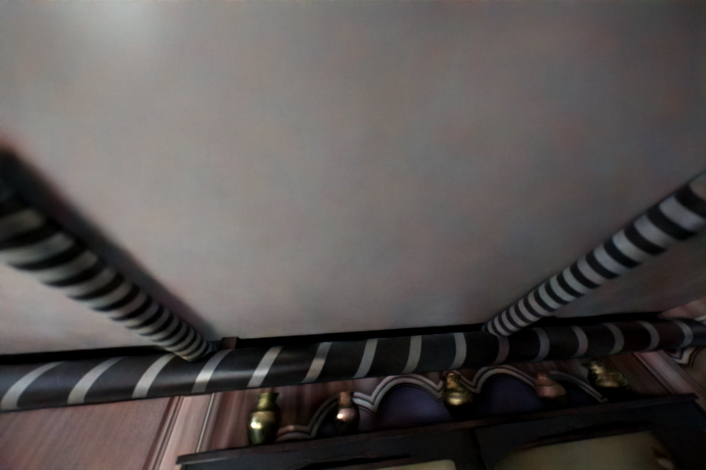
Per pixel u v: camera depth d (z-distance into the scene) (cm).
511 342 97.8
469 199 47.0
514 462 86.8
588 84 32.1
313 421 94.8
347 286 70.5
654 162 44.0
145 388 78.2
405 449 71.7
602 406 81.7
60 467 81.3
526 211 51.5
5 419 89.7
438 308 91.4
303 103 30.6
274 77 28.1
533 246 62.9
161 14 23.2
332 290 71.6
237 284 63.8
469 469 76.5
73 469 81.1
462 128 35.3
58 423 89.7
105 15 22.9
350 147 36.0
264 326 89.0
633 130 38.3
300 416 95.7
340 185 41.4
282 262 57.8
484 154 39.2
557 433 76.9
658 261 77.2
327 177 39.8
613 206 53.0
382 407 99.7
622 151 41.4
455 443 73.5
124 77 26.8
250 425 78.0
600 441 92.9
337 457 69.5
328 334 103.1
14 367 79.1
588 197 49.9
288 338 102.3
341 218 47.8
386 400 101.6
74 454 83.9
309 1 23.5
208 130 32.1
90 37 24.0
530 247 63.2
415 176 41.4
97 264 45.4
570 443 91.9
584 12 26.1
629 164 43.9
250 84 28.5
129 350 95.4
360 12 24.5
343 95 30.3
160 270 55.7
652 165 44.6
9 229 33.1
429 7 24.6
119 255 50.2
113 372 78.8
